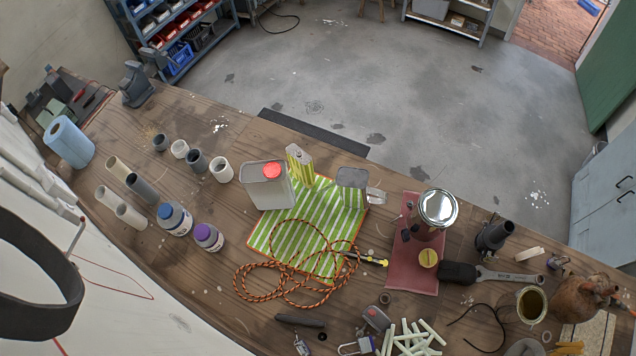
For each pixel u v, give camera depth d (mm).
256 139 983
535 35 2771
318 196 863
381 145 2026
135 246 802
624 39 1510
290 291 723
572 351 543
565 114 2127
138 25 1998
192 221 827
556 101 2209
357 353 624
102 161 981
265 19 2945
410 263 750
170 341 300
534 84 2321
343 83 2348
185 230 797
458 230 788
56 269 144
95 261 377
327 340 663
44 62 1384
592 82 2037
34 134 1174
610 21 1708
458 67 2427
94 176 947
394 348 641
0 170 371
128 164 964
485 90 2275
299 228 816
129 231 829
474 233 779
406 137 2051
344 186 703
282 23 2874
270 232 813
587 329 575
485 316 656
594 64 2011
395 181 879
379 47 2583
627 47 1474
